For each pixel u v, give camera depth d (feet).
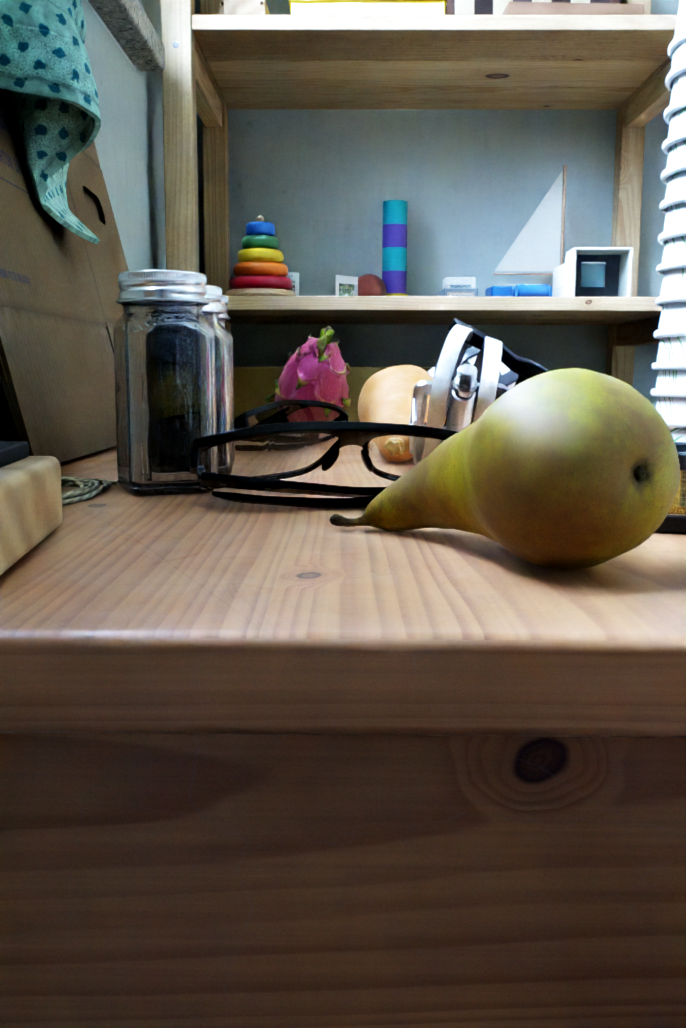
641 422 0.913
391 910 0.956
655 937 0.958
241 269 4.774
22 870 0.954
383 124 5.865
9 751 0.936
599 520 0.905
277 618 0.811
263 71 5.055
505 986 0.967
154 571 1.000
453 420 1.857
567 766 0.933
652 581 0.960
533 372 1.916
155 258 4.744
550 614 0.827
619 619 0.811
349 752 0.933
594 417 0.902
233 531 1.252
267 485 1.427
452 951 0.962
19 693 0.768
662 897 0.952
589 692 0.764
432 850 0.947
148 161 4.569
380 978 0.967
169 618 0.809
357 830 0.944
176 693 0.767
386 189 5.920
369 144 5.882
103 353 2.659
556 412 0.913
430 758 0.933
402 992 0.969
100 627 0.780
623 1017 0.971
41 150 2.281
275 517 1.374
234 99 5.576
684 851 0.944
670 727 0.768
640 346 6.043
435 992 0.969
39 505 1.089
